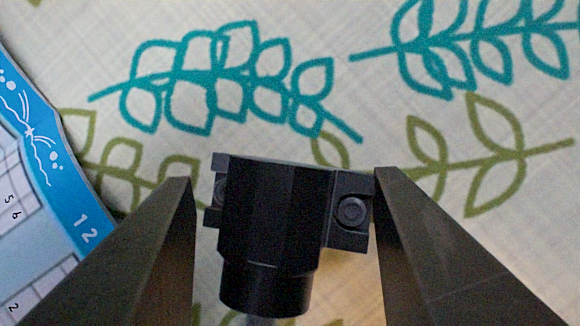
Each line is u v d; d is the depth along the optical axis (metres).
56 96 0.163
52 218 0.150
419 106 0.146
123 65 0.160
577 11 0.140
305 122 0.151
